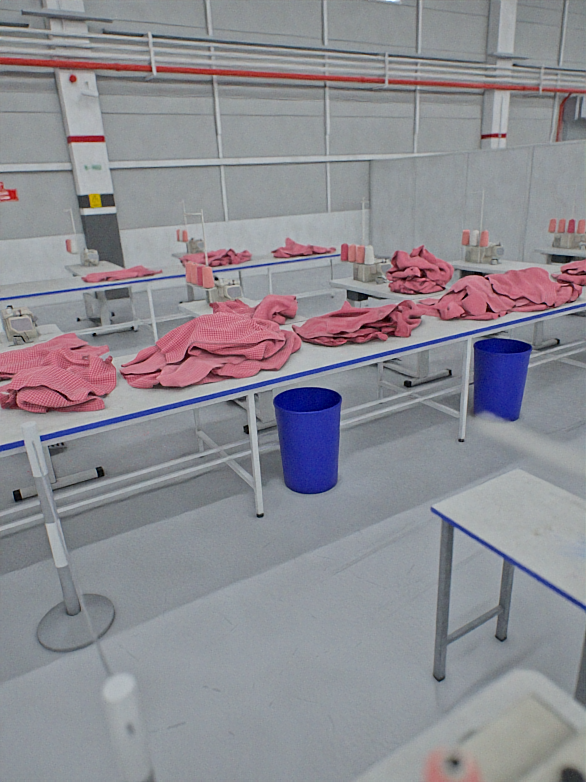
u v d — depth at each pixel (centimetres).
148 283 591.6
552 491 171.4
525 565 139.9
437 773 52.9
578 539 148.6
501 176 856.7
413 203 1031.6
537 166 801.1
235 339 285.8
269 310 365.3
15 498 315.1
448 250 984.5
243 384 260.3
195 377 263.4
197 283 411.0
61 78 773.9
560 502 165.5
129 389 261.7
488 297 367.7
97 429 229.5
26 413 239.3
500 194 865.5
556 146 769.8
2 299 522.6
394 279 443.1
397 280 442.8
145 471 300.8
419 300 411.1
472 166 899.4
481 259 568.9
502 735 76.1
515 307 374.9
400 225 1076.8
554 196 788.9
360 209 1132.2
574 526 154.1
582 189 751.8
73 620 217.3
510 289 383.6
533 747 74.3
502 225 875.2
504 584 196.1
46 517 203.0
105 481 290.5
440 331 331.0
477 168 891.9
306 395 322.3
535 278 394.8
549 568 138.4
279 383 270.4
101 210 849.5
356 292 492.7
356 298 494.7
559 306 375.8
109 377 266.6
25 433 190.7
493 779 70.6
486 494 171.6
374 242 1156.3
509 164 839.9
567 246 642.0
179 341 290.2
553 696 98.1
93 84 796.2
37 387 236.2
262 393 383.2
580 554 142.8
